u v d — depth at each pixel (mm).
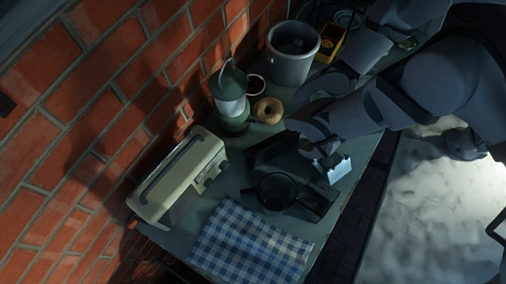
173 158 574
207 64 660
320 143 429
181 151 578
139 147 599
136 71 473
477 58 208
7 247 404
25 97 320
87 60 374
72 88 377
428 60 220
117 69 433
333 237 1507
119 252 766
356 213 1547
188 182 597
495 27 2046
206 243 673
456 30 222
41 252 486
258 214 697
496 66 211
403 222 670
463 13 2041
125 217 698
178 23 497
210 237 680
